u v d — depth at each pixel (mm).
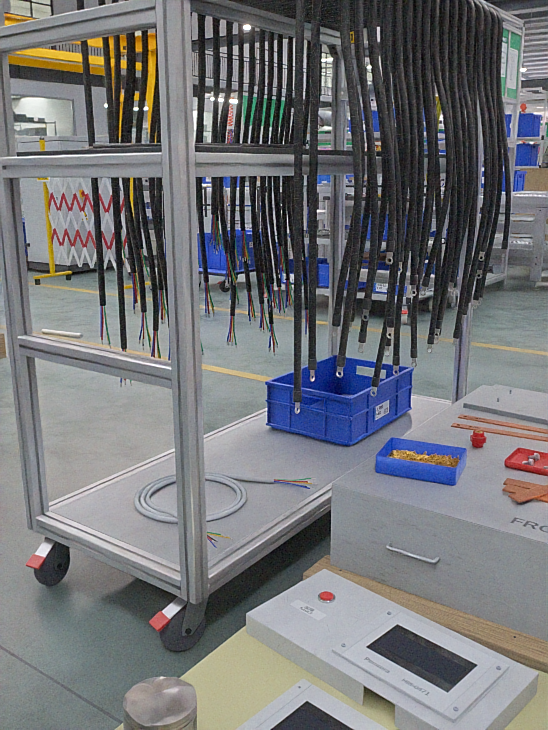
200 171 1223
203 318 4763
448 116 1744
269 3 1978
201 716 1087
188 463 1320
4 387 3269
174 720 846
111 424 2785
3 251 1519
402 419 2300
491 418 1867
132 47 1772
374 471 1544
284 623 1245
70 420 2832
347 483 1486
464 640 1195
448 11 1745
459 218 1892
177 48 1137
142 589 1685
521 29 5313
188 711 861
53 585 1702
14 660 1439
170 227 1221
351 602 1304
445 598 1387
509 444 1690
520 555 1277
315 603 1302
